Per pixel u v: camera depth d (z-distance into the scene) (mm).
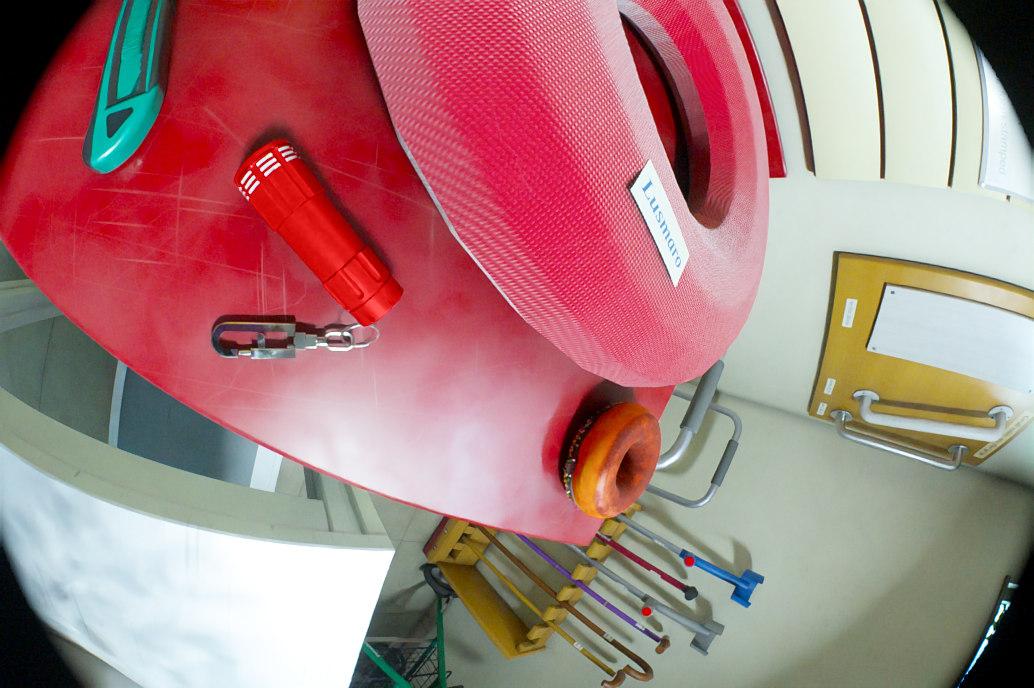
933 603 249
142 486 94
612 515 203
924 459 415
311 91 81
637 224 96
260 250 86
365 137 98
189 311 74
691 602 743
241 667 110
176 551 92
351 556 159
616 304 109
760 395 908
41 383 268
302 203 76
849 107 191
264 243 86
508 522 189
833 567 538
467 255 137
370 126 98
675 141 228
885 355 412
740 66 157
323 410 111
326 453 114
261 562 124
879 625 344
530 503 198
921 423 372
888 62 114
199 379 79
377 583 172
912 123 140
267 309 92
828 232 359
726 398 1049
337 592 155
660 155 100
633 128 83
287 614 134
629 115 81
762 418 924
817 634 457
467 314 143
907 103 129
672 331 129
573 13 61
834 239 360
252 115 71
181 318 73
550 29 61
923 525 396
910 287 284
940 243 209
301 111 81
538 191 81
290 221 77
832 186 300
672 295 119
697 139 206
